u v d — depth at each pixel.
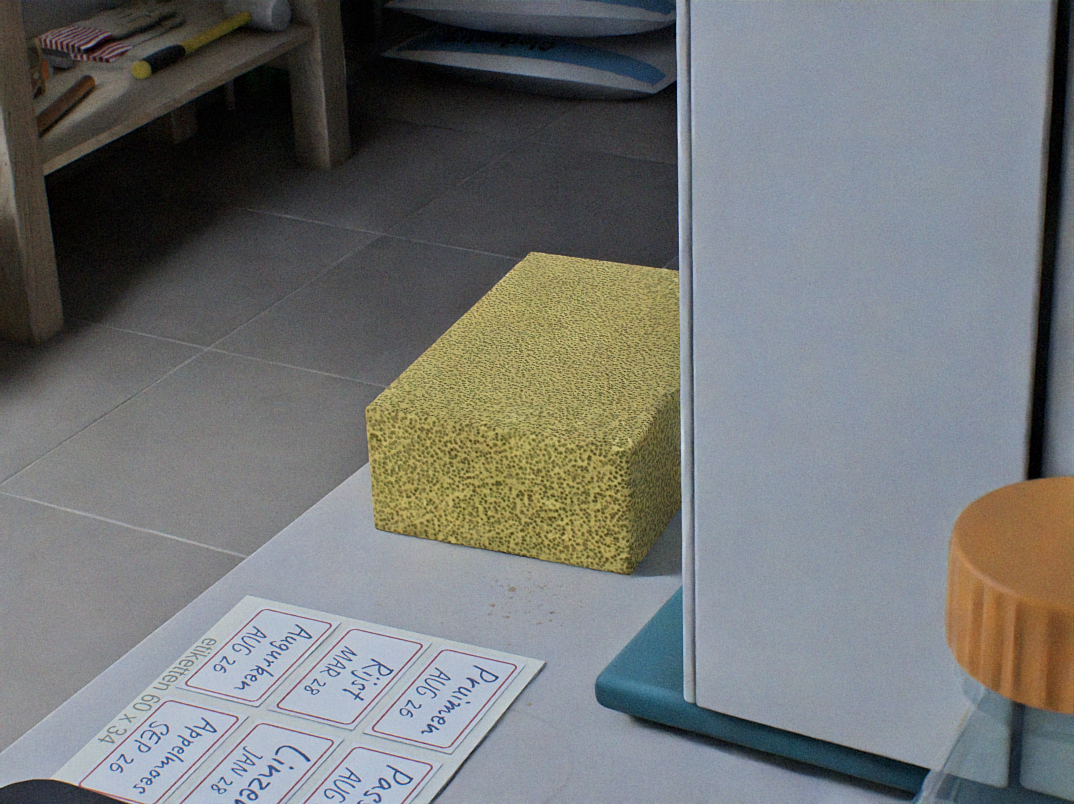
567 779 0.776
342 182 3.824
